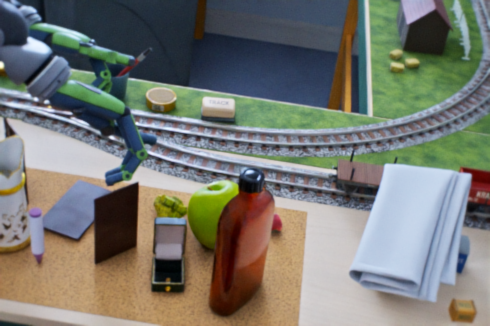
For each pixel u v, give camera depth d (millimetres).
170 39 2403
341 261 1134
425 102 1535
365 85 1640
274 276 1092
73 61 2247
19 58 947
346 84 2525
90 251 1092
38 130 1316
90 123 1045
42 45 996
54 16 2229
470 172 1252
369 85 1569
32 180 1205
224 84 3157
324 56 3451
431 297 1025
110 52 1123
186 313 1018
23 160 1105
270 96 3120
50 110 1347
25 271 1047
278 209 1214
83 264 1070
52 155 1263
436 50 1705
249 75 3239
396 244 1071
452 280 1045
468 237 1147
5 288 1019
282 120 1424
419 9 1681
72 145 1292
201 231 1084
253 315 1028
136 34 2306
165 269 1062
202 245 1128
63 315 993
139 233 1134
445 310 1076
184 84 2564
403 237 1077
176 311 1019
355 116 1463
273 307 1044
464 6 1947
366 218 1221
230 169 1276
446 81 1616
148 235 1132
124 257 1090
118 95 1407
